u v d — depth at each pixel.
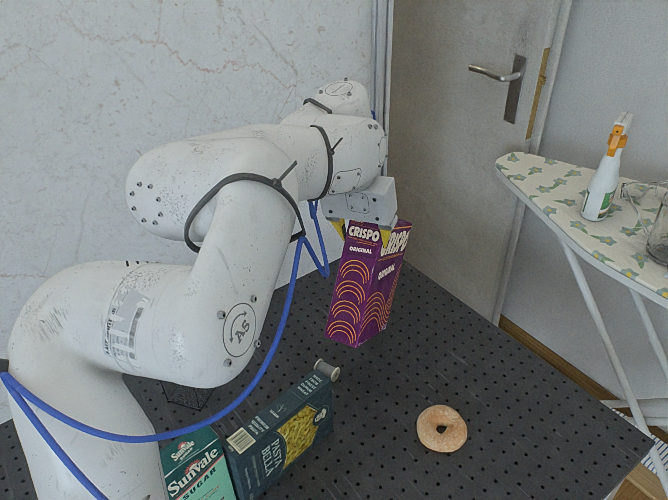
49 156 0.799
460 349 1.079
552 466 0.879
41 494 0.366
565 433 0.926
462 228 1.808
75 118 0.795
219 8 0.843
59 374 0.375
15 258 0.842
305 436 0.880
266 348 1.095
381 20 1.006
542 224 1.741
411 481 0.866
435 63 1.635
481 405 0.975
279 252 0.415
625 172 1.444
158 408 0.988
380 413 0.967
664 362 1.321
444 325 1.131
